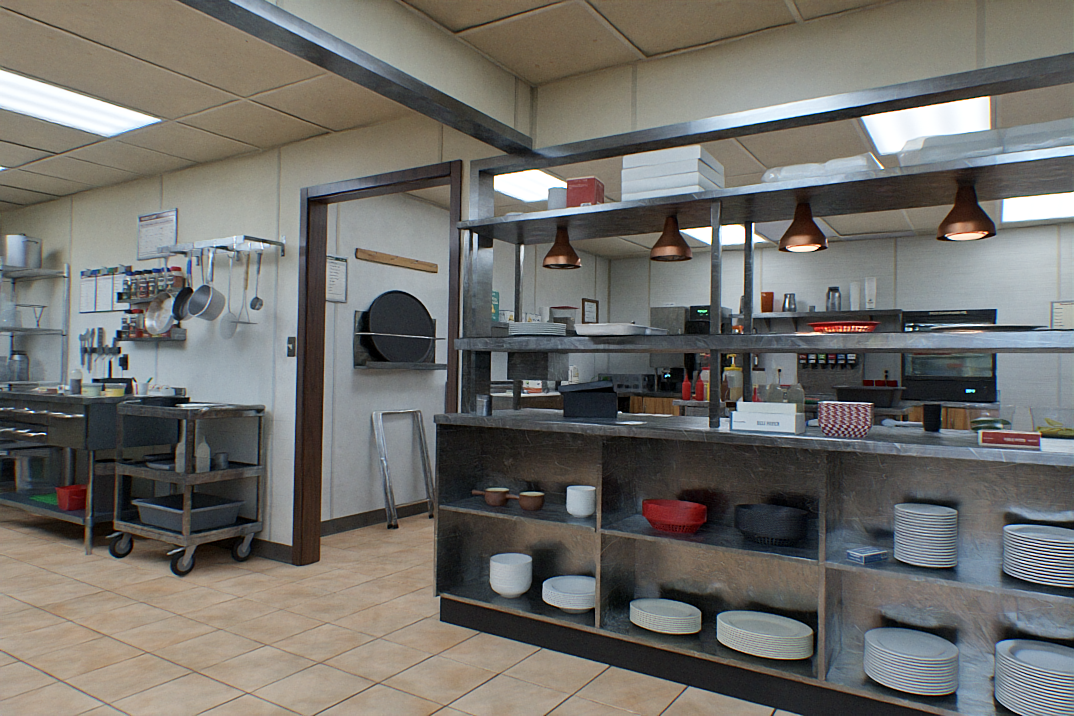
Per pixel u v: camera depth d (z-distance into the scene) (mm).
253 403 4244
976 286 6241
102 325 5192
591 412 3057
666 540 2553
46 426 4368
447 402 3432
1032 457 1961
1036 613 2233
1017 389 6064
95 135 4009
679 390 7647
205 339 4516
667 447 2899
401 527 4993
